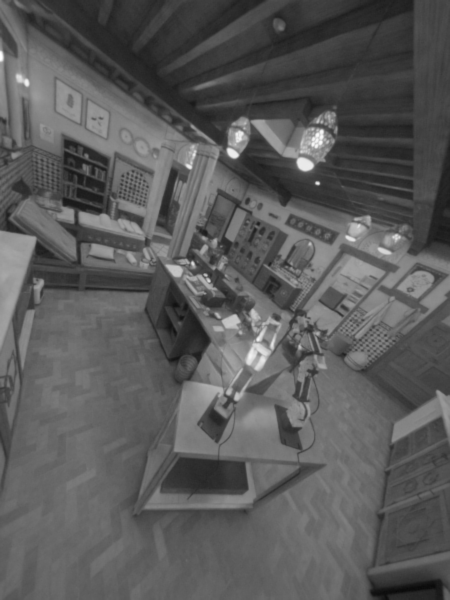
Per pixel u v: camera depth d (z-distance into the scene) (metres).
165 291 2.104
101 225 3.552
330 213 4.691
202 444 0.767
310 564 1.231
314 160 1.094
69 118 3.669
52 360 1.598
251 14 1.230
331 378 3.282
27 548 0.874
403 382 3.604
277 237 5.337
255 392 1.430
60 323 1.924
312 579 1.179
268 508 1.382
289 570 1.169
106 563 0.927
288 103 1.973
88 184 4.403
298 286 5.052
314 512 1.486
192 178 2.700
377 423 2.775
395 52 1.141
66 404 1.387
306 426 1.072
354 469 1.963
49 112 3.508
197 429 0.808
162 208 6.907
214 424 0.847
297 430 0.963
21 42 2.645
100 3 1.972
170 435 1.506
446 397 2.490
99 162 4.283
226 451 0.784
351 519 1.557
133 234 3.912
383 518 1.642
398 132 1.623
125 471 1.225
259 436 0.901
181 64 2.112
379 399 3.381
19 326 1.323
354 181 3.010
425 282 3.408
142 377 1.815
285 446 0.915
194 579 0.996
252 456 0.811
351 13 1.059
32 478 1.046
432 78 0.874
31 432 1.191
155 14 1.616
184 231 2.969
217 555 1.097
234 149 1.604
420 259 3.465
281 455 0.869
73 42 3.177
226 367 1.280
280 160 3.692
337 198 4.089
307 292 5.077
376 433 2.581
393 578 1.198
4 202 2.242
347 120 1.696
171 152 3.568
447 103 0.944
